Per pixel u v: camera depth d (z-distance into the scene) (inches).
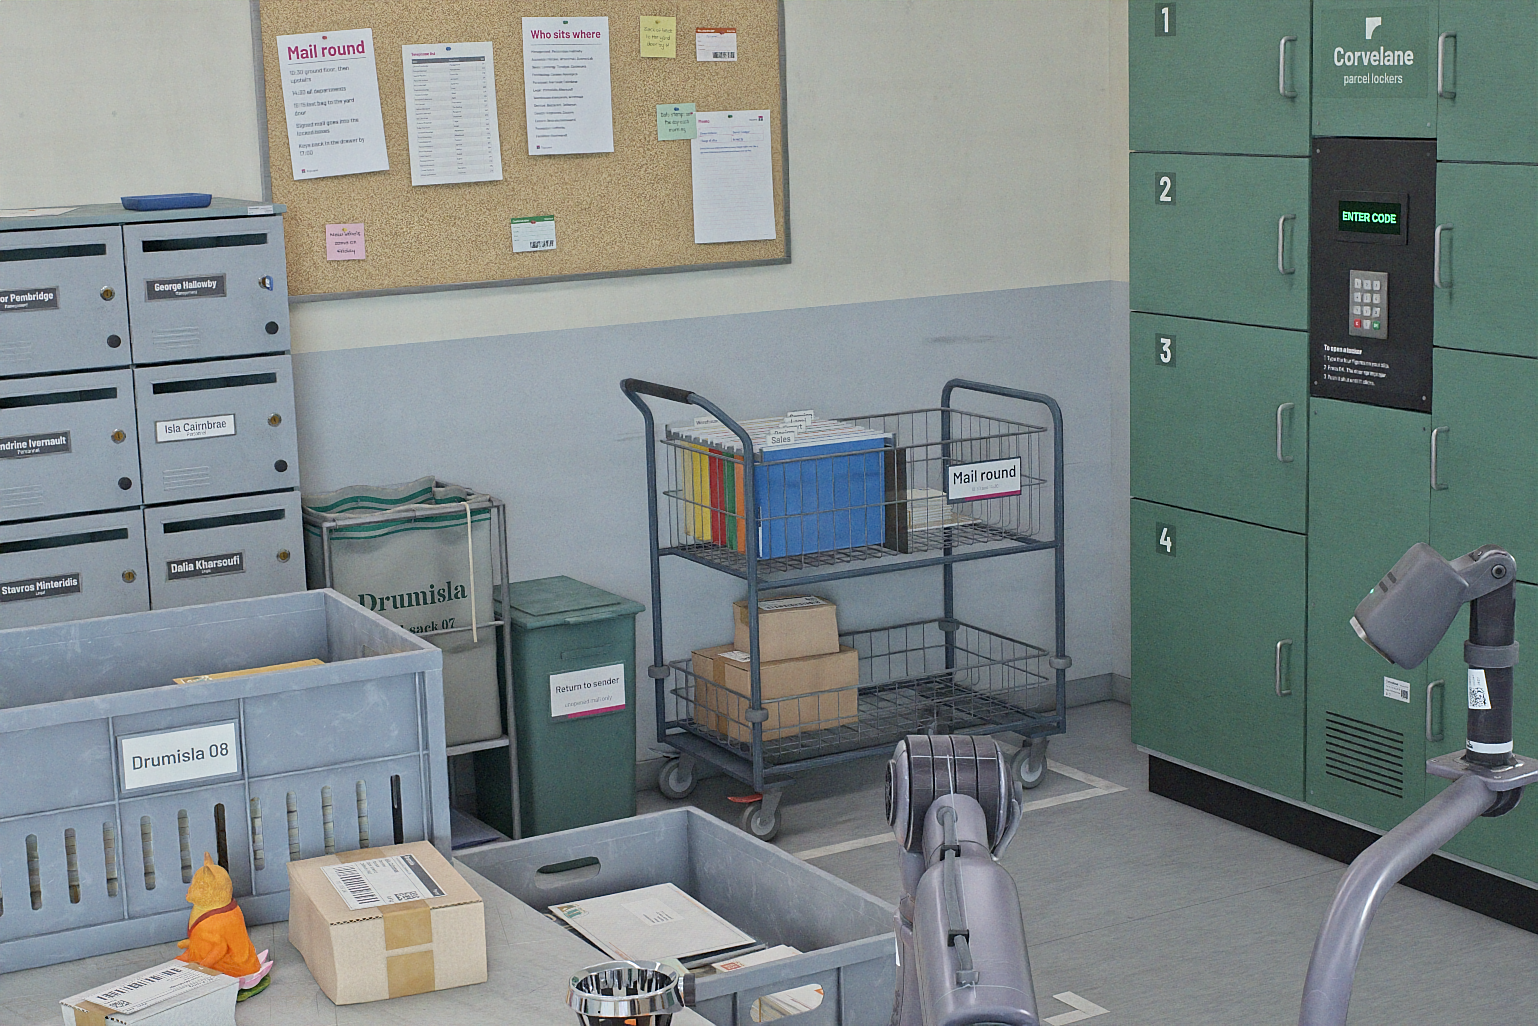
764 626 221.26
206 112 203.93
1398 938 189.76
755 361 233.58
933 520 232.26
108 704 104.17
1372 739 200.09
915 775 60.18
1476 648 63.35
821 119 233.57
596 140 220.99
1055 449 224.58
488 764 216.83
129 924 105.96
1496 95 181.02
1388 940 189.40
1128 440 253.90
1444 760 64.62
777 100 230.26
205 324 189.86
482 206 216.83
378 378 214.75
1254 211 204.55
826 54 232.86
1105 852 211.78
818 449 214.57
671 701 234.09
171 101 202.35
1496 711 63.53
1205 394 212.50
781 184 231.71
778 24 229.08
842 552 241.51
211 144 204.51
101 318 185.78
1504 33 179.70
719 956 125.77
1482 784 62.94
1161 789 226.89
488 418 220.53
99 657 119.08
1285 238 201.75
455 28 213.28
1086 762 238.24
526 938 106.23
